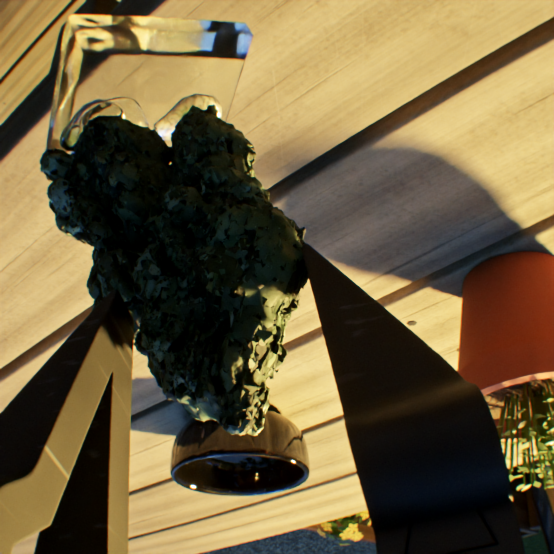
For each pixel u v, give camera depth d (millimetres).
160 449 848
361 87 394
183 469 767
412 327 619
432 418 105
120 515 158
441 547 101
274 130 422
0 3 1188
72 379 149
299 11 349
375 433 106
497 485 102
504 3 342
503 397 515
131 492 1002
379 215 491
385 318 138
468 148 435
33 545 1277
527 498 2574
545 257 526
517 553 97
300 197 474
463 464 102
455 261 538
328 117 414
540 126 418
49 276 543
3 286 552
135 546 1259
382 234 509
